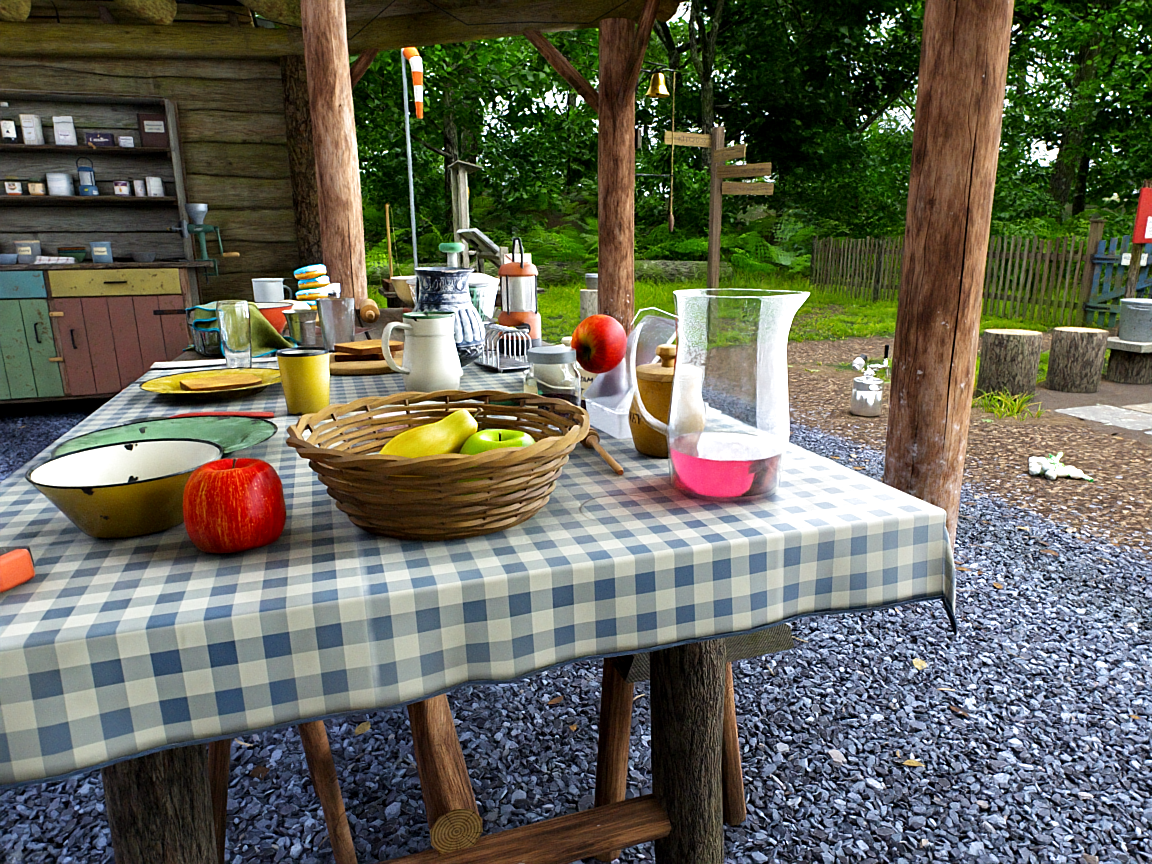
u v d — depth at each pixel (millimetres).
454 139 14301
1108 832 1295
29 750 466
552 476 664
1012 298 9427
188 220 4578
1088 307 8462
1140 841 1298
